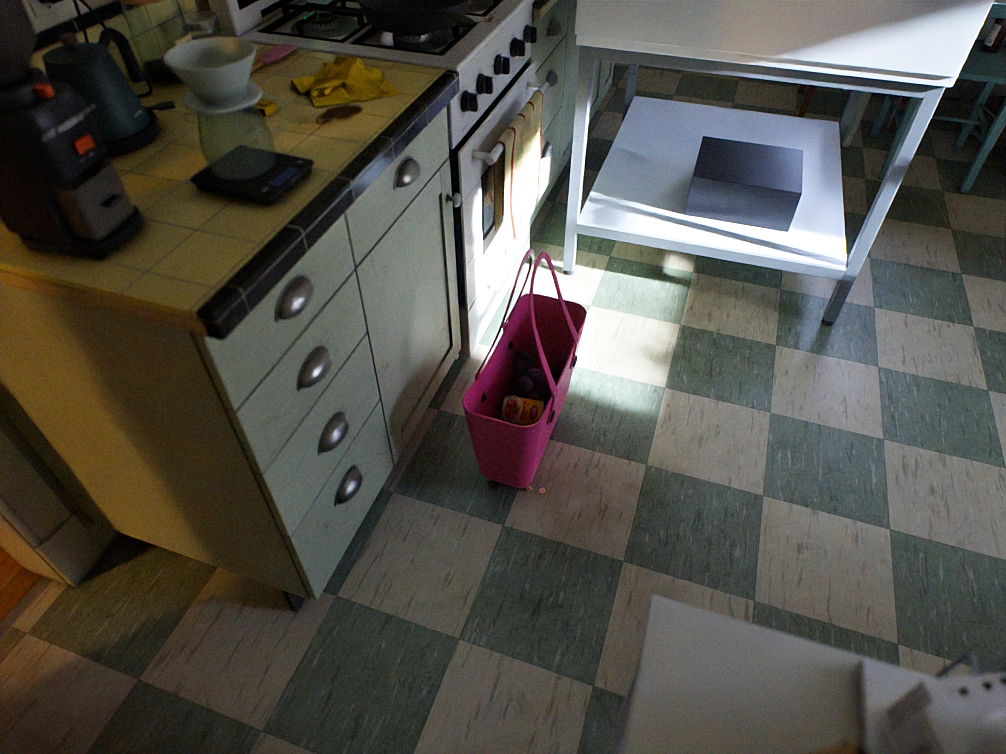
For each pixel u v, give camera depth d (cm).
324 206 102.8
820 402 196.0
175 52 95.8
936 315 223.4
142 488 131.5
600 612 151.2
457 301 184.4
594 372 205.1
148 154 114.6
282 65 142.5
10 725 135.0
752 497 172.8
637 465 180.2
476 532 165.8
